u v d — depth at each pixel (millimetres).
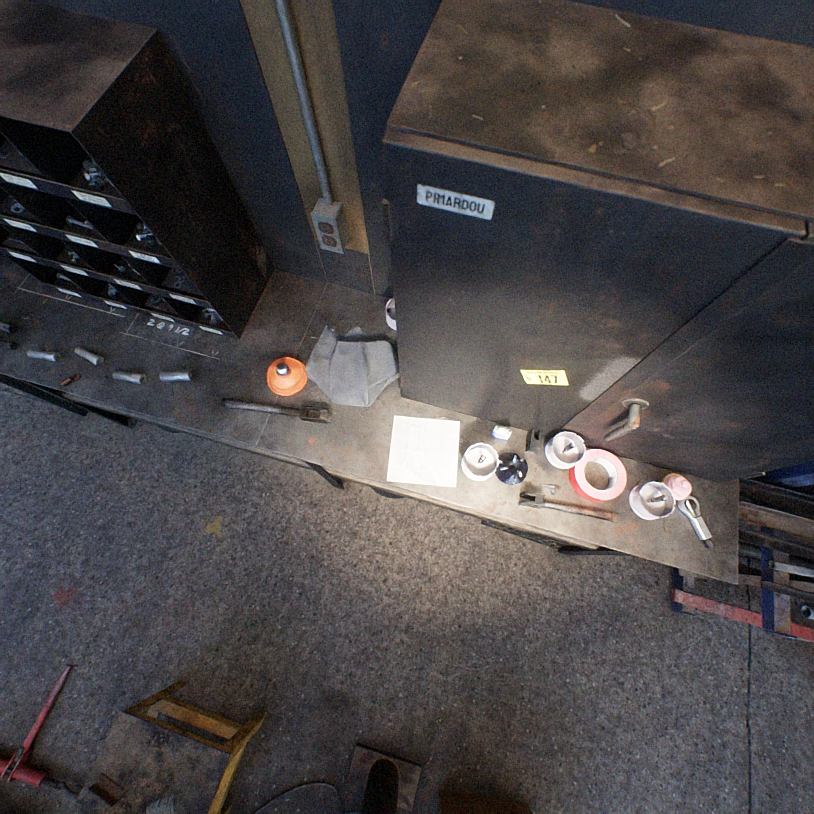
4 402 1985
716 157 384
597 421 832
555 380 718
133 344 1057
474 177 394
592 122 397
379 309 1111
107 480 1868
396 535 1814
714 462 860
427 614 1707
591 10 461
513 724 1581
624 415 774
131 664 1621
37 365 1030
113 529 1795
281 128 728
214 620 1681
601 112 402
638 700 1619
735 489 962
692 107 408
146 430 1954
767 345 496
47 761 1508
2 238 966
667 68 428
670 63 431
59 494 1841
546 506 925
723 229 373
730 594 1762
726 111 407
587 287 489
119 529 1795
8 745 1522
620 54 435
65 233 798
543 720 1588
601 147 385
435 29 442
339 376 1010
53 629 1656
